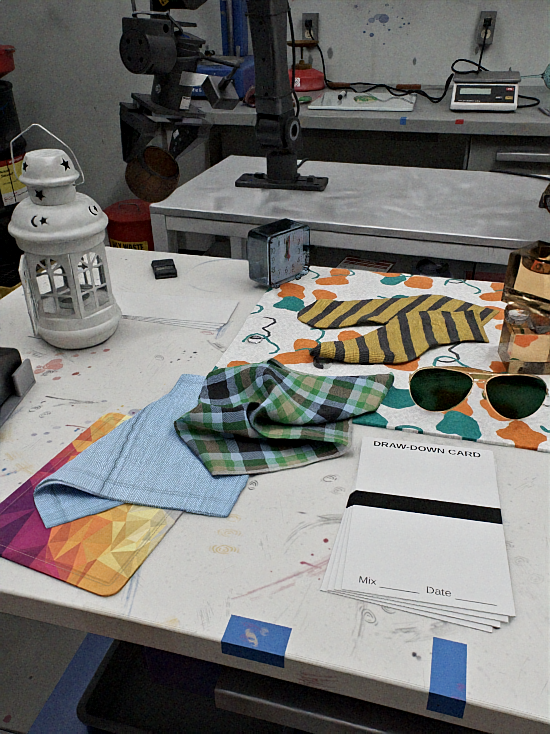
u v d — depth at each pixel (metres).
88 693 1.114
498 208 1.221
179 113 1.038
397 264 2.861
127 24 0.931
